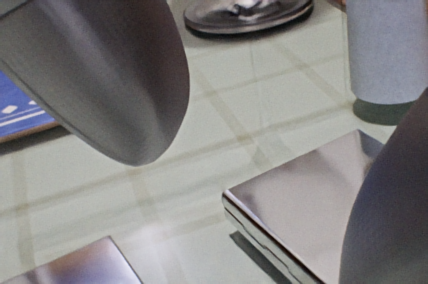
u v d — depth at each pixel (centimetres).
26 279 20.7
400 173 5.2
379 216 5.3
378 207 5.4
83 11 7.6
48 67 8.0
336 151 23.9
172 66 9.1
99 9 7.8
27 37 7.7
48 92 8.3
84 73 8.1
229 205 22.7
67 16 7.6
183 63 9.5
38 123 32.0
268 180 23.1
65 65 8.0
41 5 7.4
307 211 21.3
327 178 22.6
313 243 19.9
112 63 8.1
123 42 8.1
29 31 7.7
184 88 9.5
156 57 8.7
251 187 22.9
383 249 5.1
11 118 33.0
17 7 7.5
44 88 8.3
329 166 23.2
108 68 8.1
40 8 7.5
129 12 8.2
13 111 33.7
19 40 7.8
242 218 22.1
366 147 23.8
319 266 19.0
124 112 8.5
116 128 8.7
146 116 8.7
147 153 9.2
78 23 7.7
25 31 7.7
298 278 19.7
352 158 23.4
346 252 5.9
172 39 9.1
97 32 7.8
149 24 8.6
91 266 20.8
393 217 5.0
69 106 8.5
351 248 5.8
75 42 7.8
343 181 22.3
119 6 8.1
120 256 21.0
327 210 21.1
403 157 5.3
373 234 5.3
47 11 7.5
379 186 5.5
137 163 9.4
